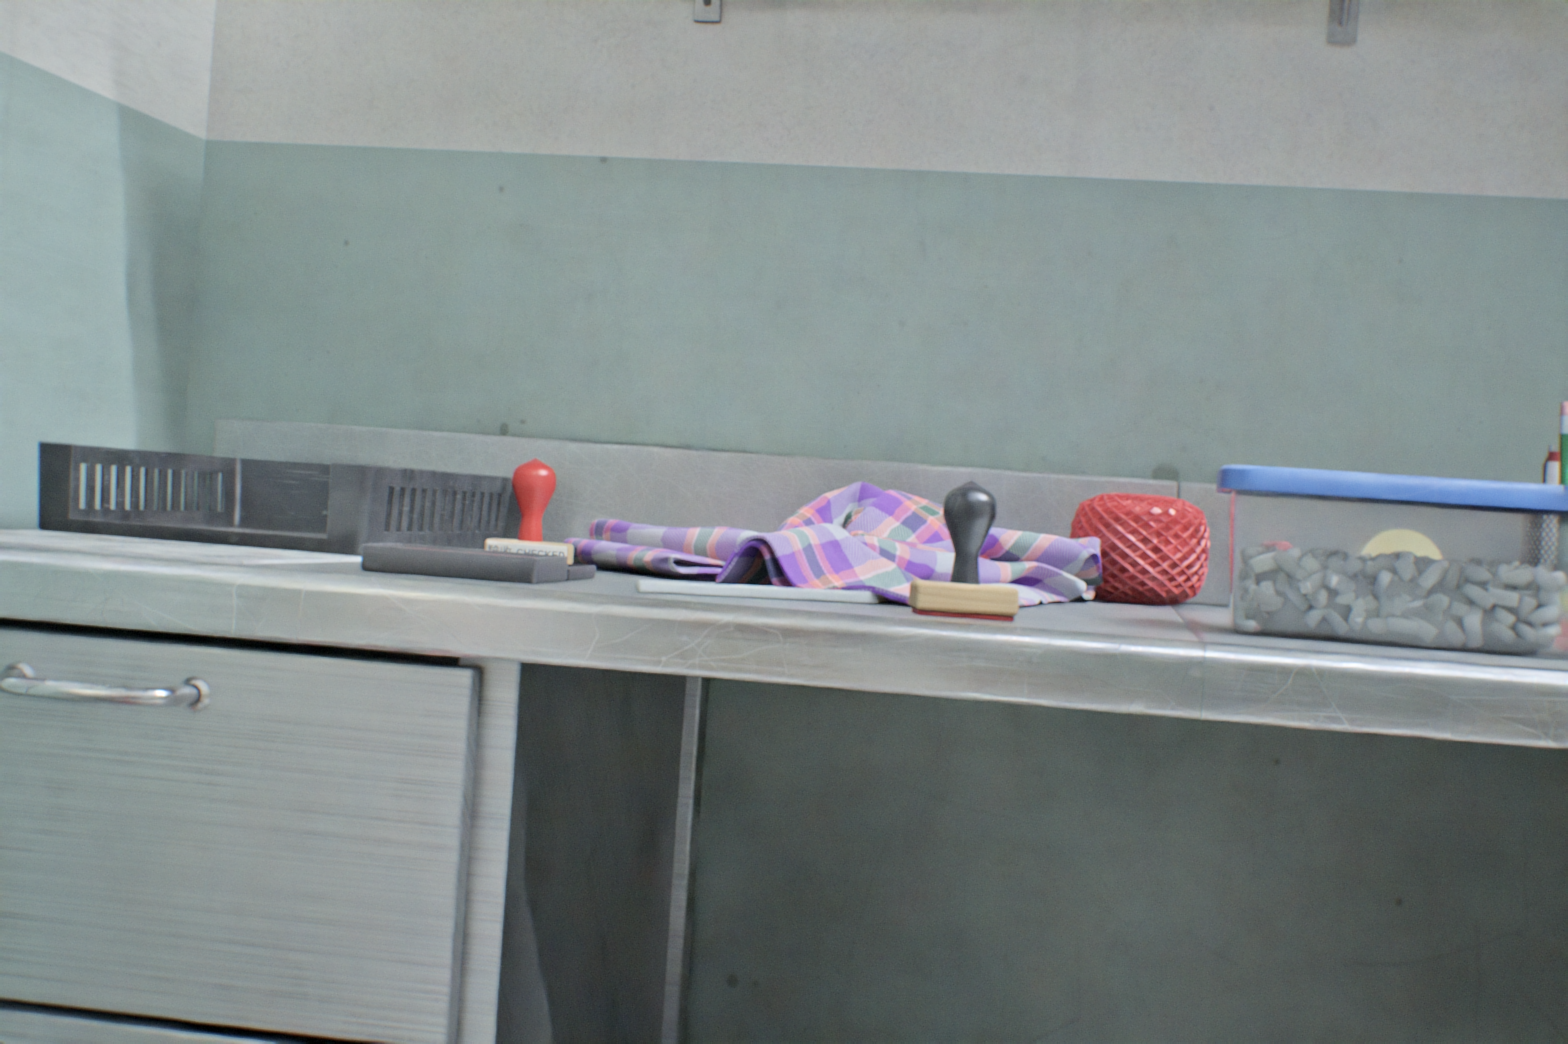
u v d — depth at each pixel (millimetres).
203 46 1842
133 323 1747
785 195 1773
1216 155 1715
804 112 1771
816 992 1759
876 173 1761
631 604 1126
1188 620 1366
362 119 1836
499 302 1813
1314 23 1703
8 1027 1193
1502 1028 1668
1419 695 1057
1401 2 1692
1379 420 1691
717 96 1784
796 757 1765
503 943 1172
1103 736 1723
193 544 1393
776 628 1111
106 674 1186
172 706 1156
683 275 1787
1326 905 1692
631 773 1528
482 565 1208
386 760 1158
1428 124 1688
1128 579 1564
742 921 1770
